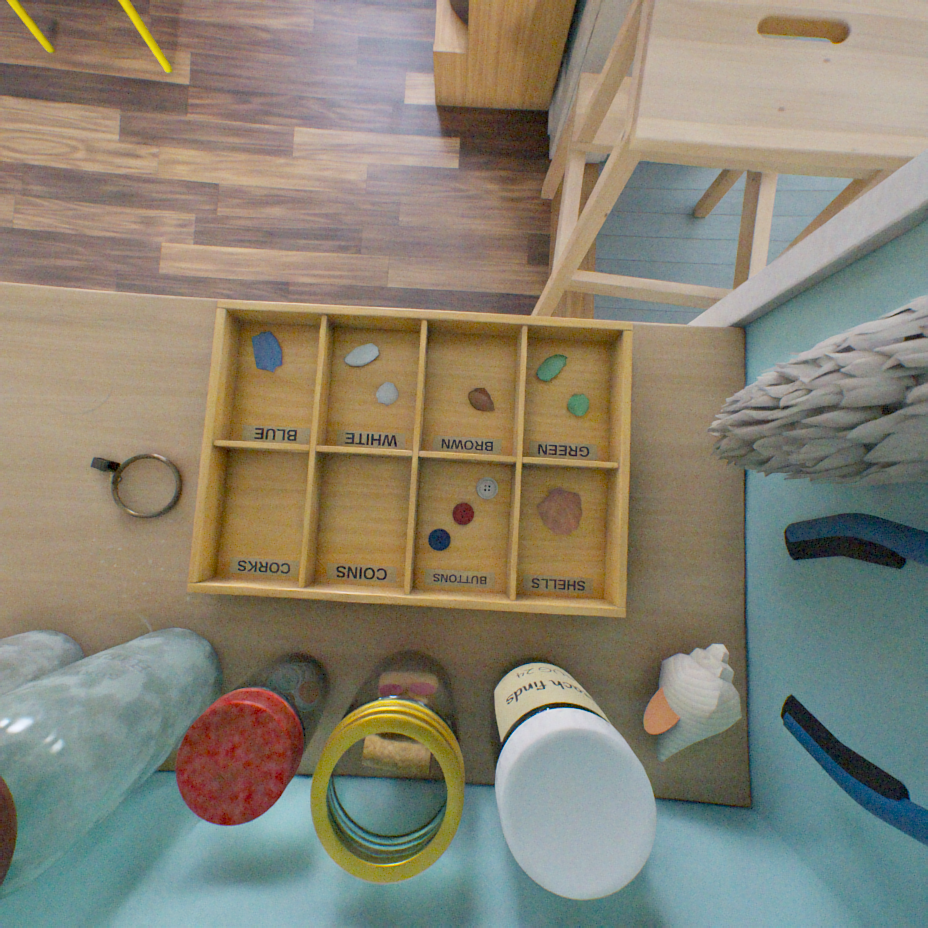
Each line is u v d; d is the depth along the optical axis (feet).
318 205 4.228
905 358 0.545
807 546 0.828
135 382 1.213
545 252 4.187
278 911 0.791
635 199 4.229
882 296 0.864
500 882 0.864
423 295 4.154
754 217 3.173
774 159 2.040
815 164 2.049
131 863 0.881
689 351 1.218
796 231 4.198
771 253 4.182
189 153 4.268
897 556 0.677
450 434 1.180
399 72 4.333
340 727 0.784
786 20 2.049
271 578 1.150
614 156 2.241
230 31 4.362
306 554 1.075
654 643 1.155
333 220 4.215
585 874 0.742
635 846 0.745
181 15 4.372
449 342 1.200
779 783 1.053
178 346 1.221
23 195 4.230
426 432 1.181
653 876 0.908
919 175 0.776
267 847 0.918
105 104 4.302
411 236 4.202
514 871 0.890
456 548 1.156
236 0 4.386
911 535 0.656
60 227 4.208
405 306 4.146
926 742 0.759
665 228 4.205
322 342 1.117
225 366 1.132
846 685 0.892
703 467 1.192
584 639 1.156
